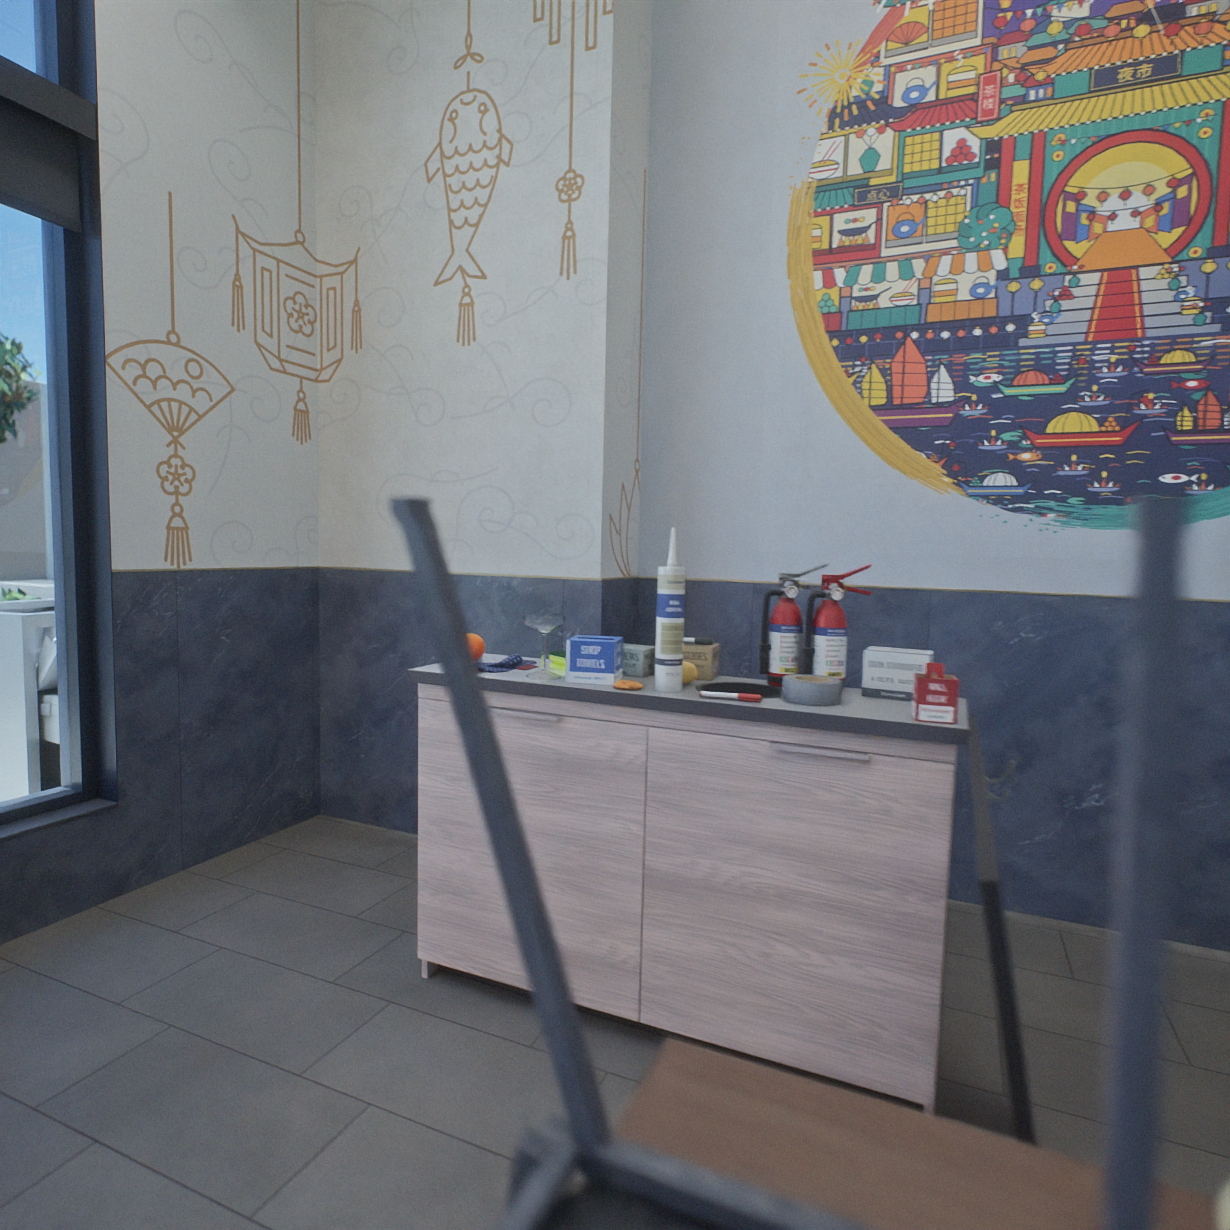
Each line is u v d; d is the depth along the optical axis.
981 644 2.548
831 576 1.815
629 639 2.967
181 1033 1.825
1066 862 2.490
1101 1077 1.751
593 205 2.635
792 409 2.755
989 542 2.529
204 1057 1.743
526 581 2.825
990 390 2.498
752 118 2.744
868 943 1.583
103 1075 1.677
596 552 2.716
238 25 2.745
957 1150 0.541
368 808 3.201
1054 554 2.456
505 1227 0.416
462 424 2.905
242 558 2.886
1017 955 2.279
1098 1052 1.839
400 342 2.994
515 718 1.890
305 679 3.188
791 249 2.719
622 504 2.861
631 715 1.764
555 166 2.682
